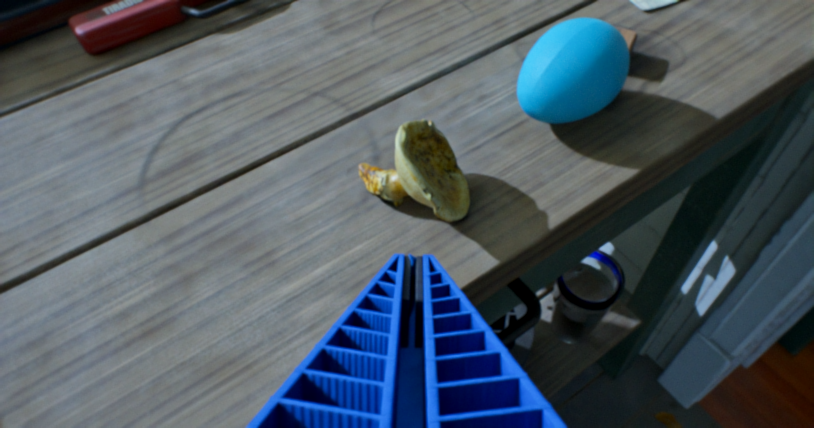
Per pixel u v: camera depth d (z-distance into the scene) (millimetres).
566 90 338
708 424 1018
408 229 329
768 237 745
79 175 362
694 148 380
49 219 341
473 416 87
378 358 105
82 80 420
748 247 779
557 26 355
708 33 434
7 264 322
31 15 441
